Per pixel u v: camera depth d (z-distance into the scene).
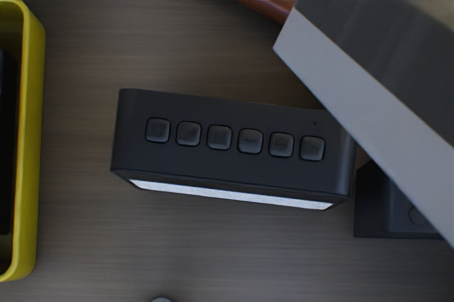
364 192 0.434
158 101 0.376
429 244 0.477
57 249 0.479
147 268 0.477
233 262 0.477
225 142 0.372
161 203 0.481
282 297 0.474
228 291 0.475
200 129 0.373
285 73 0.489
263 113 0.375
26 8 0.450
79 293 0.476
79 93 0.489
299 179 0.372
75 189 0.482
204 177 0.372
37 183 0.473
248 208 0.480
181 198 0.481
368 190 0.421
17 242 0.435
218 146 0.372
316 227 0.479
